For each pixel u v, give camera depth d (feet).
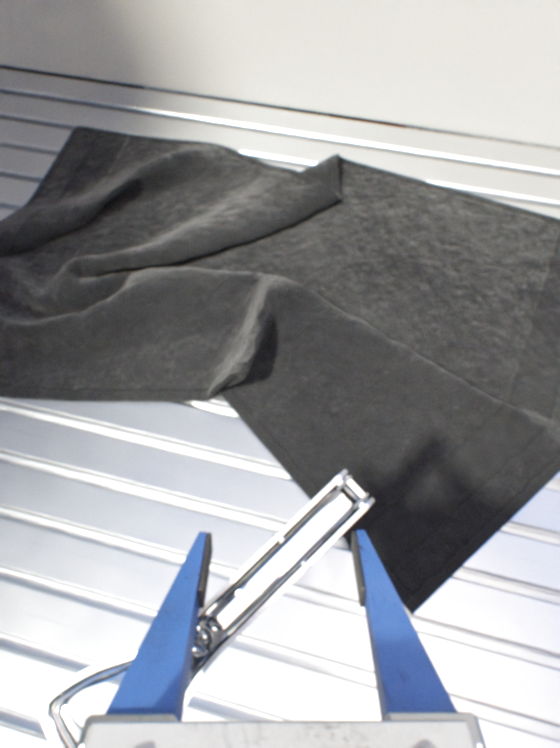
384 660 0.645
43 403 1.741
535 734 1.314
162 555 1.561
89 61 2.372
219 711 1.388
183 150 2.109
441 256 1.931
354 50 2.053
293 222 1.982
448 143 2.196
